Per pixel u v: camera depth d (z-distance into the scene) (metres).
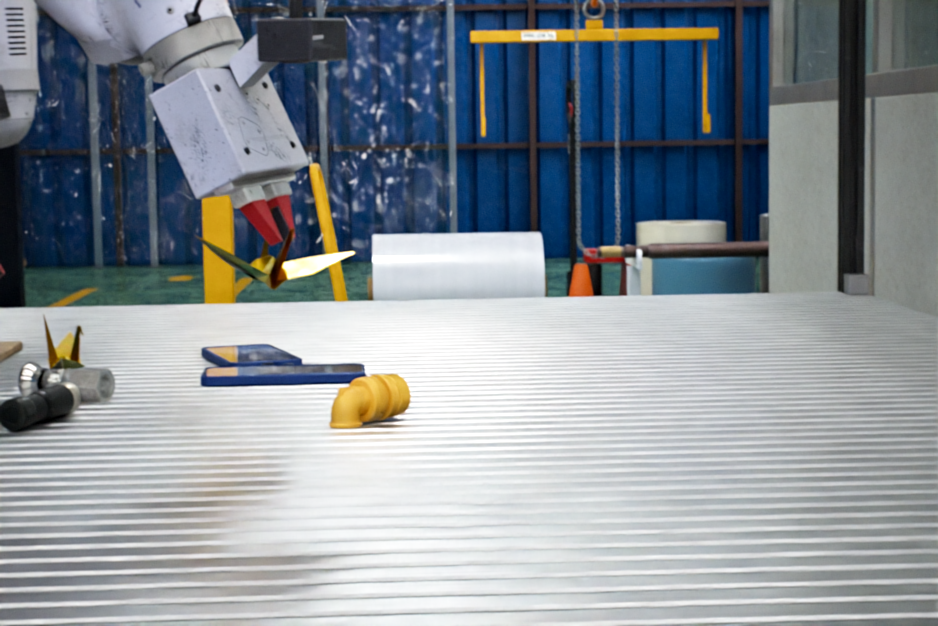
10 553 0.994
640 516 1.064
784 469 1.204
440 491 1.148
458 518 1.066
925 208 2.787
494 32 6.517
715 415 1.440
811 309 2.273
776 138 3.884
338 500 1.124
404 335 2.056
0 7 1.790
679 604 0.869
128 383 1.679
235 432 1.391
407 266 6.421
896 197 2.949
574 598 0.878
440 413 1.469
